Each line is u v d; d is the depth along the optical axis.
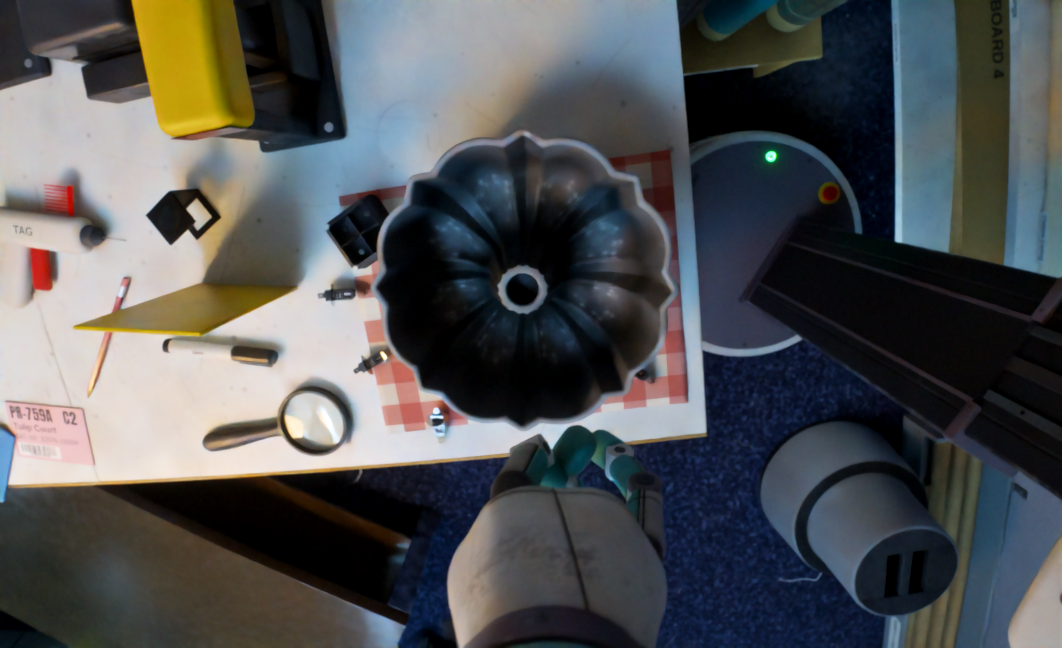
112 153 0.541
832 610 1.635
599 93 0.500
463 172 0.486
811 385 1.465
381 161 0.527
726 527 1.583
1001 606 1.404
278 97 0.505
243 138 0.436
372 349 0.572
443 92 0.509
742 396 1.484
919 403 0.604
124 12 0.416
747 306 1.176
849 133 1.308
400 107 0.514
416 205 0.450
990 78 1.100
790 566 1.604
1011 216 0.887
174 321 0.421
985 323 0.570
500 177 0.510
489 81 0.504
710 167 1.120
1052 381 0.467
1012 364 0.516
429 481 1.605
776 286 1.072
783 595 1.630
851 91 1.284
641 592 0.152
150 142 0.536
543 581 0.145
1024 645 0.250
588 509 0.166
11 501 1.199
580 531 0.159
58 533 1.209
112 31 0.422
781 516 1.409
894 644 1.582
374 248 0.529
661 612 0.161
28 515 1.204
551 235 0.515
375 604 1.217
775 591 1.628
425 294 0.529
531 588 0.144
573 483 0.239
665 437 0.579
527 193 0.521
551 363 0.547
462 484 1.601
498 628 0.132
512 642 0.127
